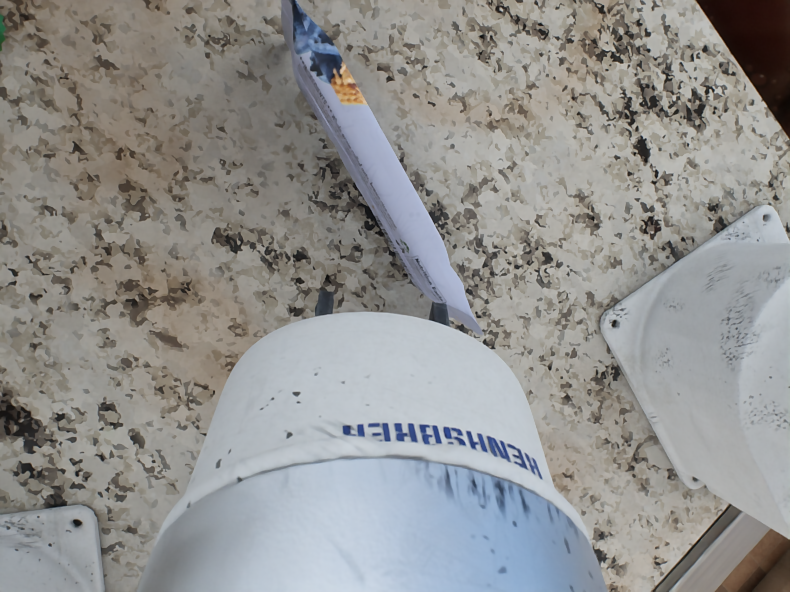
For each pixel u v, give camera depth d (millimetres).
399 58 272
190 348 266
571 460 317
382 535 65
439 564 63
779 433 251
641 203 309
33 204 245
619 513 328
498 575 64
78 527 260
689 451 307
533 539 71
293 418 98
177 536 76
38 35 238
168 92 251
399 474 72
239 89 258
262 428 98
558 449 315
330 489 70
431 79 276
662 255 315
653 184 309
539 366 306
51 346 253
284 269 271
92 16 242
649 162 307
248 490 74
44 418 255
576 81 293
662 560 339
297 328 123
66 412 257
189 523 76
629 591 336
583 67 293
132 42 246
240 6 254
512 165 290
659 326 298
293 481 72
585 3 289
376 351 112
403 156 277
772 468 254
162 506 271
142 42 247
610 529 328
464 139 283
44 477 258
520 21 283
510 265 296
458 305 234
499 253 294
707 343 264
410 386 105
